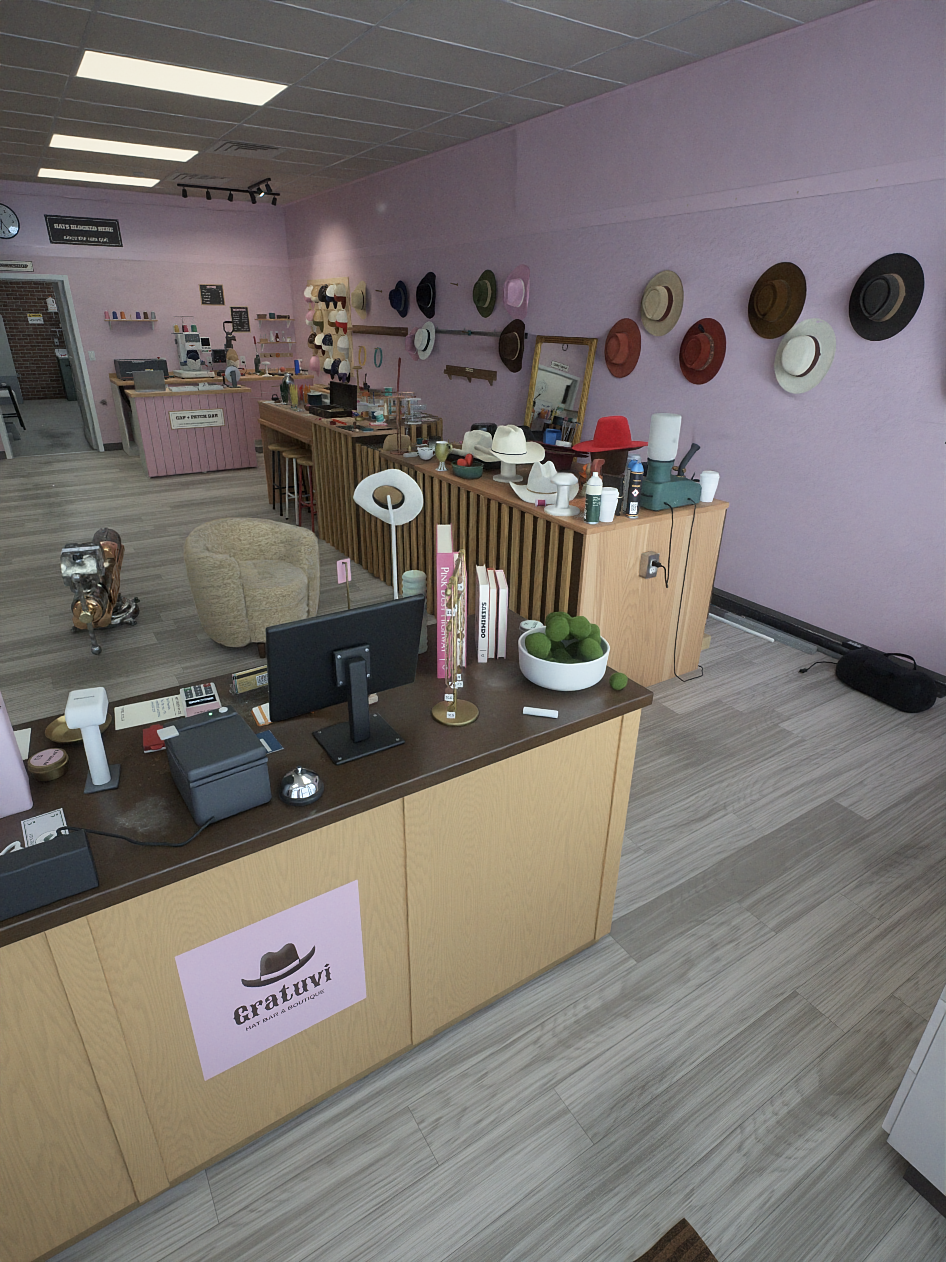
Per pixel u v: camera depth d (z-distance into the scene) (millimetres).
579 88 4394
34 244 8107
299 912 1368
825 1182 1528
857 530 3708
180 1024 1312
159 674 3621
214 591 3561
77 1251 1402
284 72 4165
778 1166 1556
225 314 9454
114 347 8909
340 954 1476
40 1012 1142
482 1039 1820
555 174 4997
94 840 1203
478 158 5684
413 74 4173
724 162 3886
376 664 1484
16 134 5733
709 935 2134
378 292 7627
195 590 3658
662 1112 1659
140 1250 1404
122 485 7490
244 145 5977
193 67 4089
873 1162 1565
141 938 1194
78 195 8157
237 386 8087
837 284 3517
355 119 5164
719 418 4282
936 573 3422
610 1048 1802
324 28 3510
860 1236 1439
